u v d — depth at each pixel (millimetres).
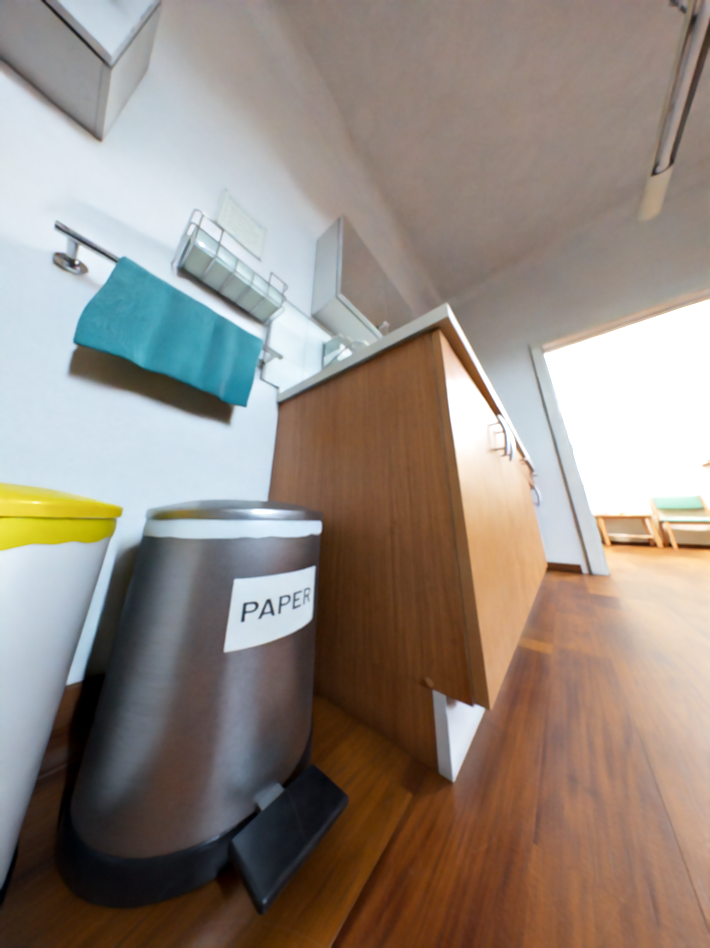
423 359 437
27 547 167
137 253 527
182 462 514
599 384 3826
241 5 997
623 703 389
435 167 1502
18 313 383
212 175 720
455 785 265
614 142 1396
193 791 204
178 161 645
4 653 156
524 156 1453
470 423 476
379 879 195
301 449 605
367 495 440
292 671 273
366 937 168
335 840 218
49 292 414
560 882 194
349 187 1476
